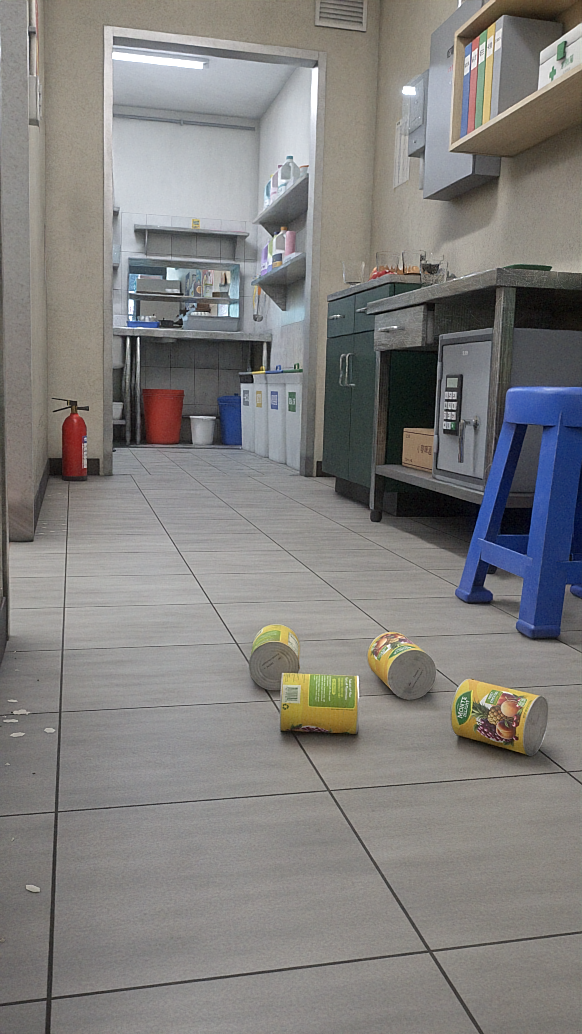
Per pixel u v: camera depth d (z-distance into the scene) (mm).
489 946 741
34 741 1135
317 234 4511
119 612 1790
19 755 1091
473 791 1030
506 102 2736
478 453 2368
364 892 815
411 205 4028
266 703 1297
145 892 805
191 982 685
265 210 5912
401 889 822
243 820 944
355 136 4490
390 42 4281
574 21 2699
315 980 692
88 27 4134
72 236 4252
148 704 1279
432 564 2390
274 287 6359
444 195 3526
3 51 2353
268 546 2589
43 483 3497
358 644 1614
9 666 1431
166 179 7171
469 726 1153
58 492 3712
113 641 1587
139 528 2844
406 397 3221
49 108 4147
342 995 676
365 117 4488
